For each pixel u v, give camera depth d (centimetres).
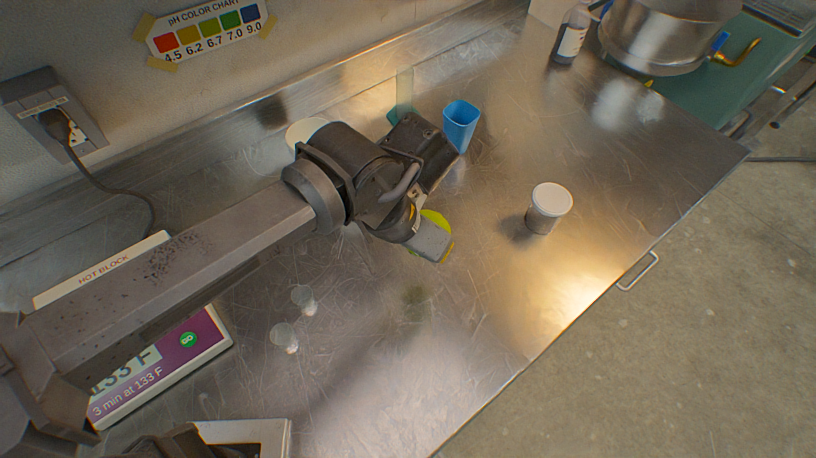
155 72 66.8
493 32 112.1
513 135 90.8
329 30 82.7
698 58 100.5
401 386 61.3
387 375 62.1
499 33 111.9
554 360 151.2
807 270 175.7
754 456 136.0
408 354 64.0
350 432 57.8
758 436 139.3
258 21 71.5
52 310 20.1
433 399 60.5
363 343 64.7
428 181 36.8
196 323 60.3
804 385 149.1
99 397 55.0
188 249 23.5
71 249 71.8
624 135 92.0
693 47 95.6
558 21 138.0
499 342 65.5
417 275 71.4
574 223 78.5
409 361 63.4
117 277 21.8
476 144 88.9
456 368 63.0
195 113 76.2
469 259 73.5
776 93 240.6
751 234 184.9
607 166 86.8
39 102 54.0
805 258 179.0
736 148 91.1
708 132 93.5
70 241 72.7
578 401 143.7
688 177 85.9
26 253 70.7
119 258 64.3
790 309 165.5
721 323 161.2
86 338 19.6
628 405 143.5
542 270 72.8
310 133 85.7
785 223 189.0
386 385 61.4
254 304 67.5
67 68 58.6
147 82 67.0
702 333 158.7
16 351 18.7
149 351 57.7
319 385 61.0
